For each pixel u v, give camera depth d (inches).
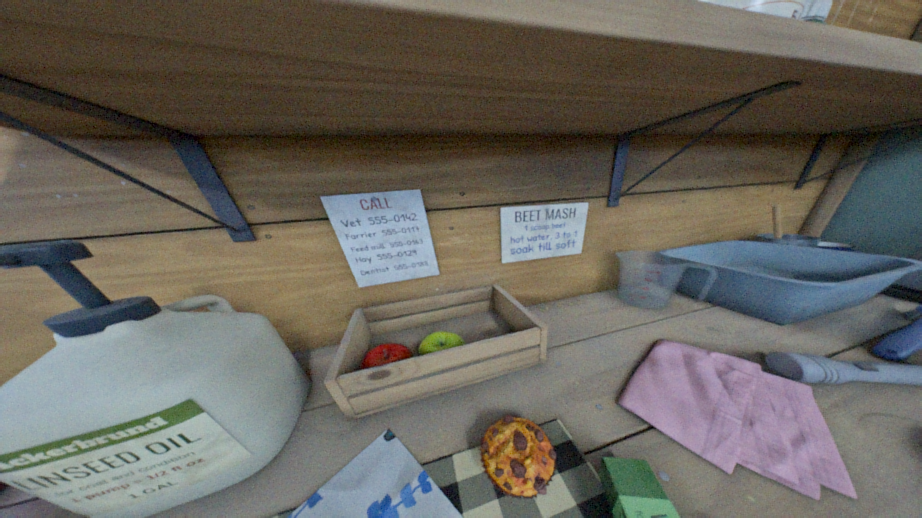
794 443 8.49
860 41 7.91
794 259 20.71
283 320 15.43
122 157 10.32
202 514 7.80
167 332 7.75
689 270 19.55
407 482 8.22
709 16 6.17
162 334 7.61
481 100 8.97
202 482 7.92
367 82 7.08
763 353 13.18
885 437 8.62
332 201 13.15
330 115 9.38
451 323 18.15
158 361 6.98
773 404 9.98
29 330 11.96
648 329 16.14
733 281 16.86
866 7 17.80
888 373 10.34
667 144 18.00
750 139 20.15
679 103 10.88
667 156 18.47
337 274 15.14
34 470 6.03
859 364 10.63
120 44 4.89
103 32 4.55
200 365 7.40
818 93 10.86
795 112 13.84
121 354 6.81
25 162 9.62
